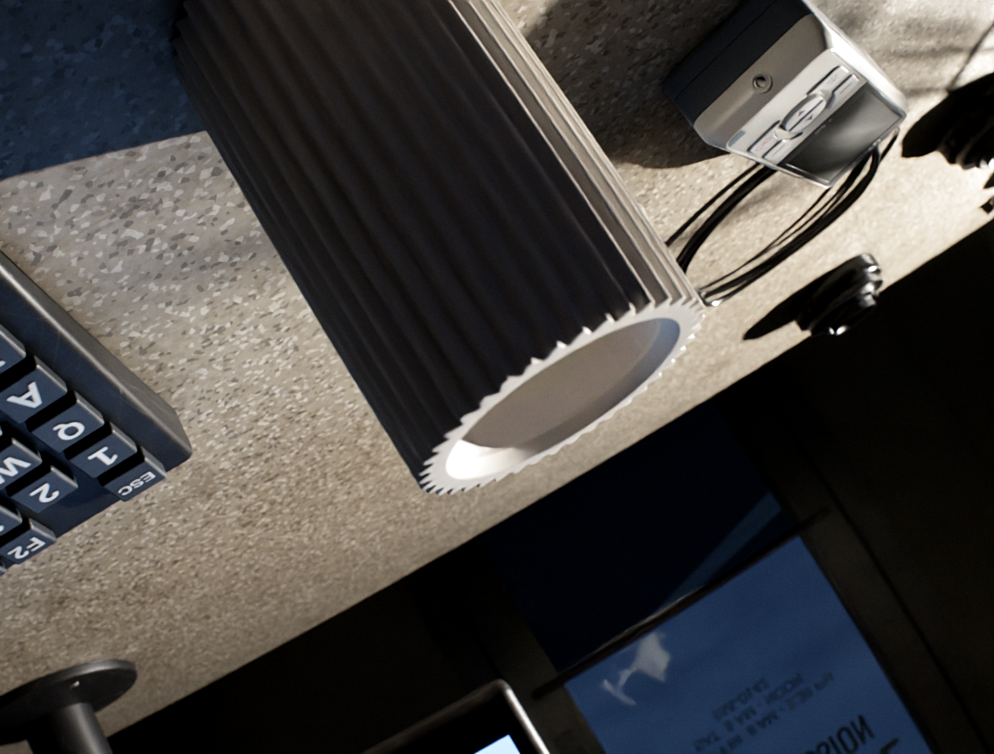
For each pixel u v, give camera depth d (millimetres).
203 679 687
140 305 262
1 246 208
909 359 2335
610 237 154
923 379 2316
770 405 2307
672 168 373
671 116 336
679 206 409
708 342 626
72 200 211
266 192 174
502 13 185
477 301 150
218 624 579
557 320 148
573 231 152
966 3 380
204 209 243
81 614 439
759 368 2327
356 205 157
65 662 487
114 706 622
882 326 2367
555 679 2052
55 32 167
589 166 164
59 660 479
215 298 281
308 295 177
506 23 179
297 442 406
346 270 160
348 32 162
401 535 625
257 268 280
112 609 456
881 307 2371
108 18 173
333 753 2068
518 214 153
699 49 300
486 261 151
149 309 266
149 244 242
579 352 193
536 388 194
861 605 2138
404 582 2188
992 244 1826
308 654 2145
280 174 170
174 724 1998
